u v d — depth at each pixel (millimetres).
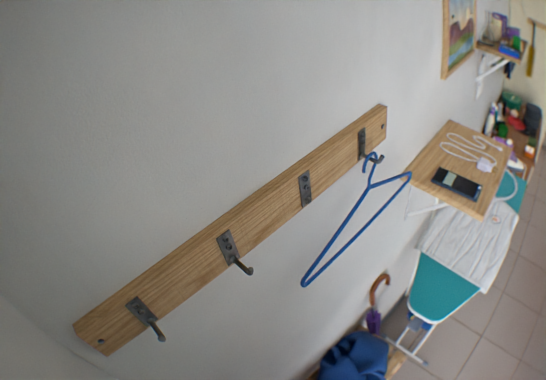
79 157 264
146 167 323
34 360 215
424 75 699
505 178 1323
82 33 214
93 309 337
